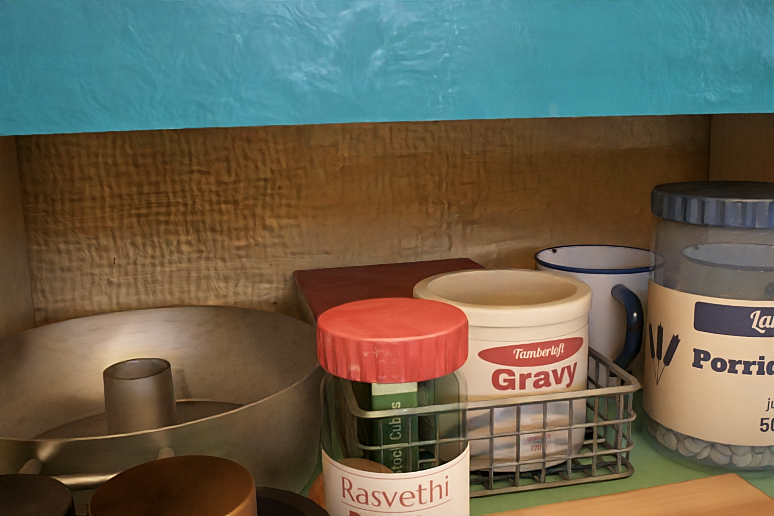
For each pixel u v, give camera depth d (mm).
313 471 354
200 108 57
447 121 562
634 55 63
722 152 597
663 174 610
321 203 551
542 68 61
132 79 55
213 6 55
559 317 334
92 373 428
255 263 549
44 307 520
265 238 548
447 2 59
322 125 543
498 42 60
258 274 551
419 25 59
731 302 325
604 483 343
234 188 536
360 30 58
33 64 54
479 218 581
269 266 552
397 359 196
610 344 439
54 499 179
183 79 56
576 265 509
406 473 203
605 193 601
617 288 425
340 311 223
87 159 511
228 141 530
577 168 592
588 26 62
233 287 548
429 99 60
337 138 547
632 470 348
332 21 57
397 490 204
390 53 59
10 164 483
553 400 329
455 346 204
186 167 527
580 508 300
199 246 538
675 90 64
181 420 419
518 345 333
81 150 509
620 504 302
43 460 264
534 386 338
